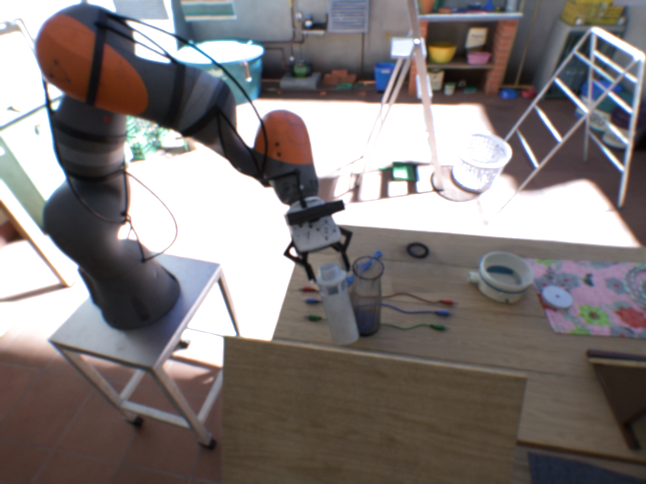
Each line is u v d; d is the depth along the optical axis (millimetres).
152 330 1052
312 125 3603
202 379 1622
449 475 520
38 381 1649
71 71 560
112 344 1022
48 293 2053
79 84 574
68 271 2050
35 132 2188
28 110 2113
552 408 709
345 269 735
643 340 811
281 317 900
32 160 2184
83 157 723
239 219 2496
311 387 533
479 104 3824
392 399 515
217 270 1232
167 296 1098
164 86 628
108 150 740
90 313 1109
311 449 551
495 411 492
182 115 661
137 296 1023
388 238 1105
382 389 515
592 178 2693
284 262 2161
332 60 4389
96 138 708
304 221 685
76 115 690
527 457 647
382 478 539
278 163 733
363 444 535
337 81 4442
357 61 4347
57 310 1957
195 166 3080
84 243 840
